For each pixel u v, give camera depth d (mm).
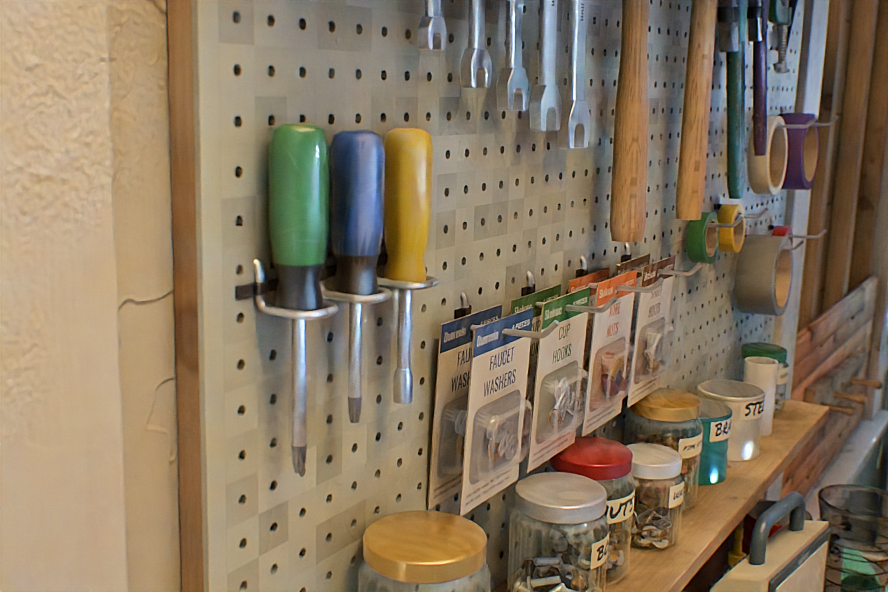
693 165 1017
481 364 710
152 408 533
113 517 494
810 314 1972
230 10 512
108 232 469
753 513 1490
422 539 648
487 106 740
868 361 2509
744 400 1171
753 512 1490
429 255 699
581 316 845
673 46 1041
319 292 553
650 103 1007
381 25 620
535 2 781
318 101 579
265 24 535
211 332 530
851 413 1931
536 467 891
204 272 520
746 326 1417
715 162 1206
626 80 870
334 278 612
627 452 879
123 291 507
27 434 446
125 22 487
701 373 1267
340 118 598
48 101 434
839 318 2117
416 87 660
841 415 2296
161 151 516
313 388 609
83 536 480
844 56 2122
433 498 740
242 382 555
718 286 1280
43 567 463
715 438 1103
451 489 761
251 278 551
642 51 869
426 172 620
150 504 541
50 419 455
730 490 1100
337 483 642
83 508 478
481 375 713
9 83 417
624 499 864
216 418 541
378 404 670
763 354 1338
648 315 983
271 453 584
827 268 2233
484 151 749
